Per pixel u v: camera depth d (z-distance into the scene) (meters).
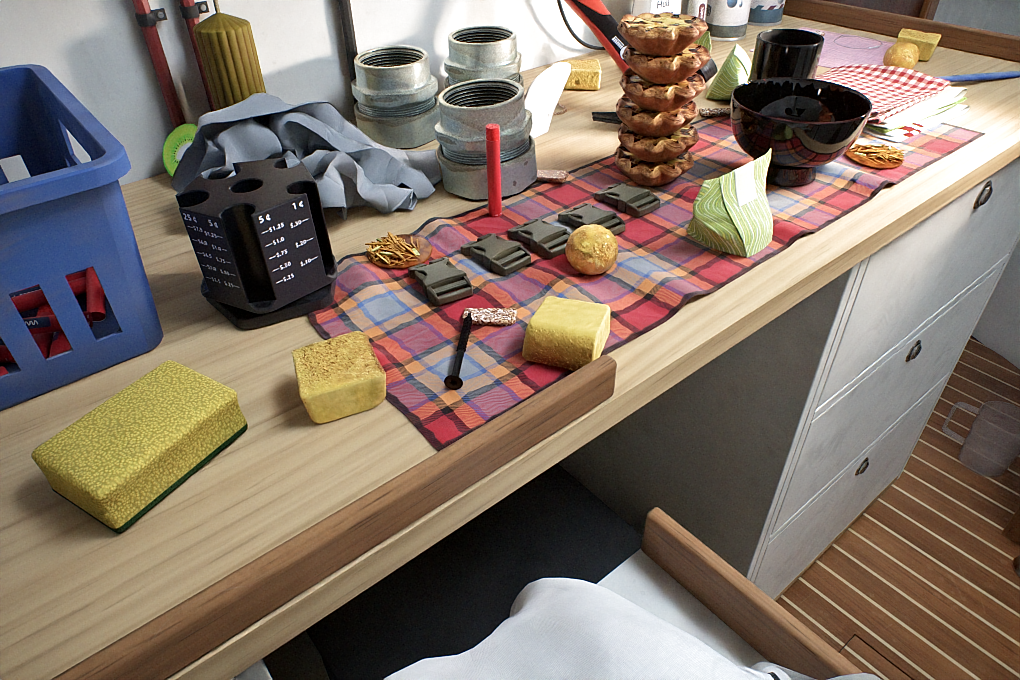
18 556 0.351
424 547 0.374
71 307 0.426
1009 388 1.616
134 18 0.633
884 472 1.215
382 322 0.498
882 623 1.172
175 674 0.301
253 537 0.356
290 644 1.125
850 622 1.175
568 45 0.977
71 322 0.431
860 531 1.317
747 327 0.508
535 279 0.531
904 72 0.816
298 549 0.315
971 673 1.103
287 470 0.392
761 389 0.779
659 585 0.551
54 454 0.359
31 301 0.493
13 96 0.540
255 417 0.426
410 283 0.537
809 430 0.793
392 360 0.461
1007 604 1.194
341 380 0.411
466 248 0.561
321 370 0.418
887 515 1.344
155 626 0.287
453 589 0.905
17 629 0.320
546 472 1.057
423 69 0.716
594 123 0.789
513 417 0.378
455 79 0.788
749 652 0.507
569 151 0.729
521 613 0.312
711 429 0.871
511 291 0.521
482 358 0.464
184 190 0.481
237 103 0.588
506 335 0.482
